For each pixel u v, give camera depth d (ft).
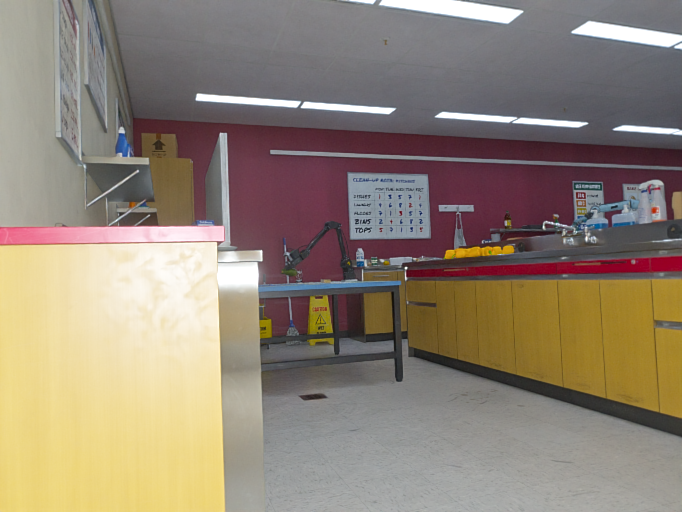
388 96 18.352
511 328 11.337
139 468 2.530
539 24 13.378
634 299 8.329
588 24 13.535
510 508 5.704
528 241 13.767
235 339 5.825
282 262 21.160
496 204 24.698
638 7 12.699
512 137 24.776
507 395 10.807
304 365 11.868
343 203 22.162
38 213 4.675
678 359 7.635
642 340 8.207
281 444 8.215
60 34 5.712
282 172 21.359
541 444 7.728
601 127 23.622
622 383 8.591
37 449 2.393
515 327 11.205
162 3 11.648
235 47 13.998
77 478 2.440
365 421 9.313
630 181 27.537
